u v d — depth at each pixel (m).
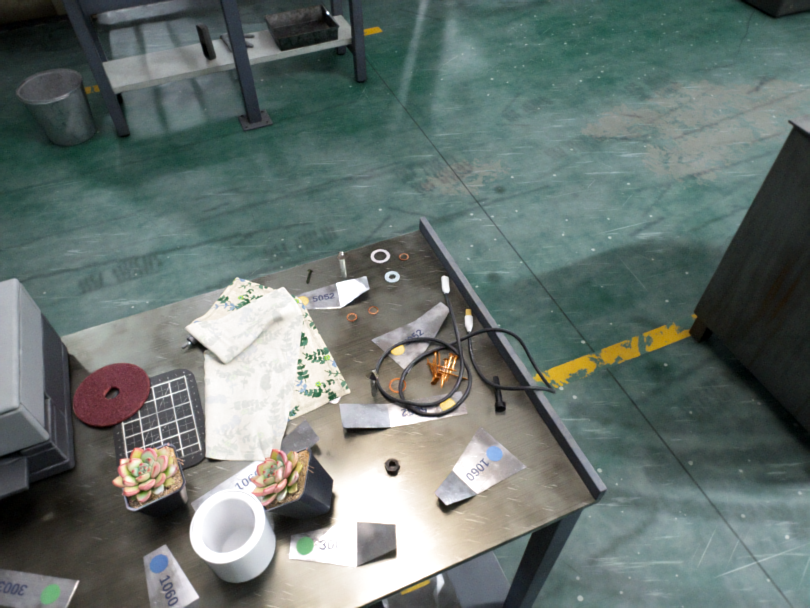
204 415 0.934
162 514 0.829
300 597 0.761
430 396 0.949
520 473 0.863
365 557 0.785
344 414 0.904
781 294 1.628
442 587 1.202
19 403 0.761
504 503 0.835
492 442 0.893
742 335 1.802
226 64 2.863
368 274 1.124
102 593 0.768
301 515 0.801
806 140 1.429
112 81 2.776
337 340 1.025
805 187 1.468
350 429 0.914
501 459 0.875
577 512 0.878
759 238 1.639
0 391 0.757
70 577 0.781
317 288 1.104
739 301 1.773
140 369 0.983
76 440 0.910
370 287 1.103
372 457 0.883
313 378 0.974
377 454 0.886
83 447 0.903
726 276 1.790
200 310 1.074
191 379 0.975
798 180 1.480
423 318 1.043
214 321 1.047
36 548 0.806
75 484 0.865
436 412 0.922
